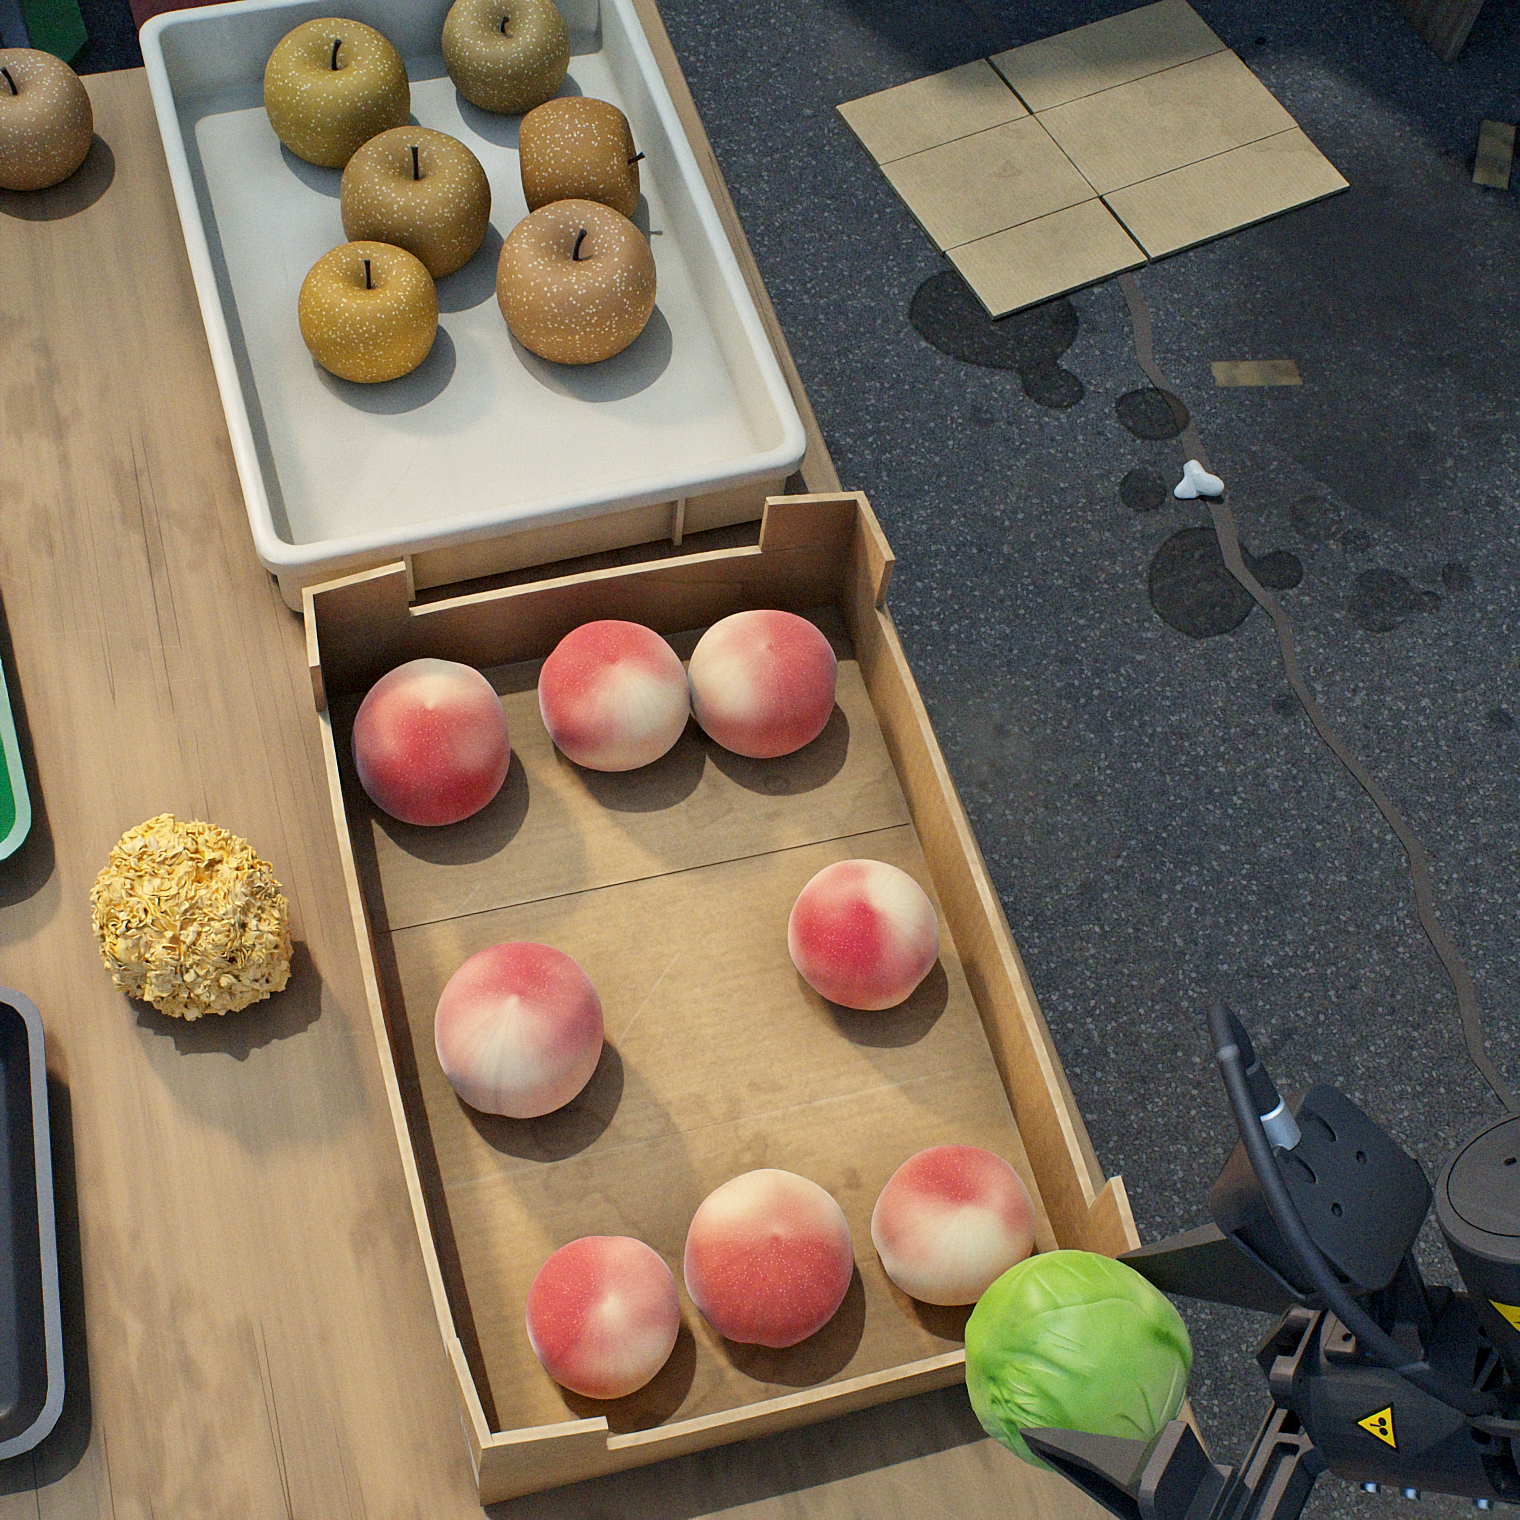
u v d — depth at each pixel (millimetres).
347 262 1189
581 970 984
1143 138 2488
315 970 1046
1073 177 2447
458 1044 955
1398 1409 560
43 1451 923
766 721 1062
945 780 1040
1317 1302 550
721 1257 912
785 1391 948
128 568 1158
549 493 1192
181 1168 991
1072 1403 639
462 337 1245
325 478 1187
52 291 1253
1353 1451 573
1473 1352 552
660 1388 945
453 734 1029
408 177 1228
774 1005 1044
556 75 1310
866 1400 929
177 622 1142
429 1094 1009
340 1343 955
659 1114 1011
